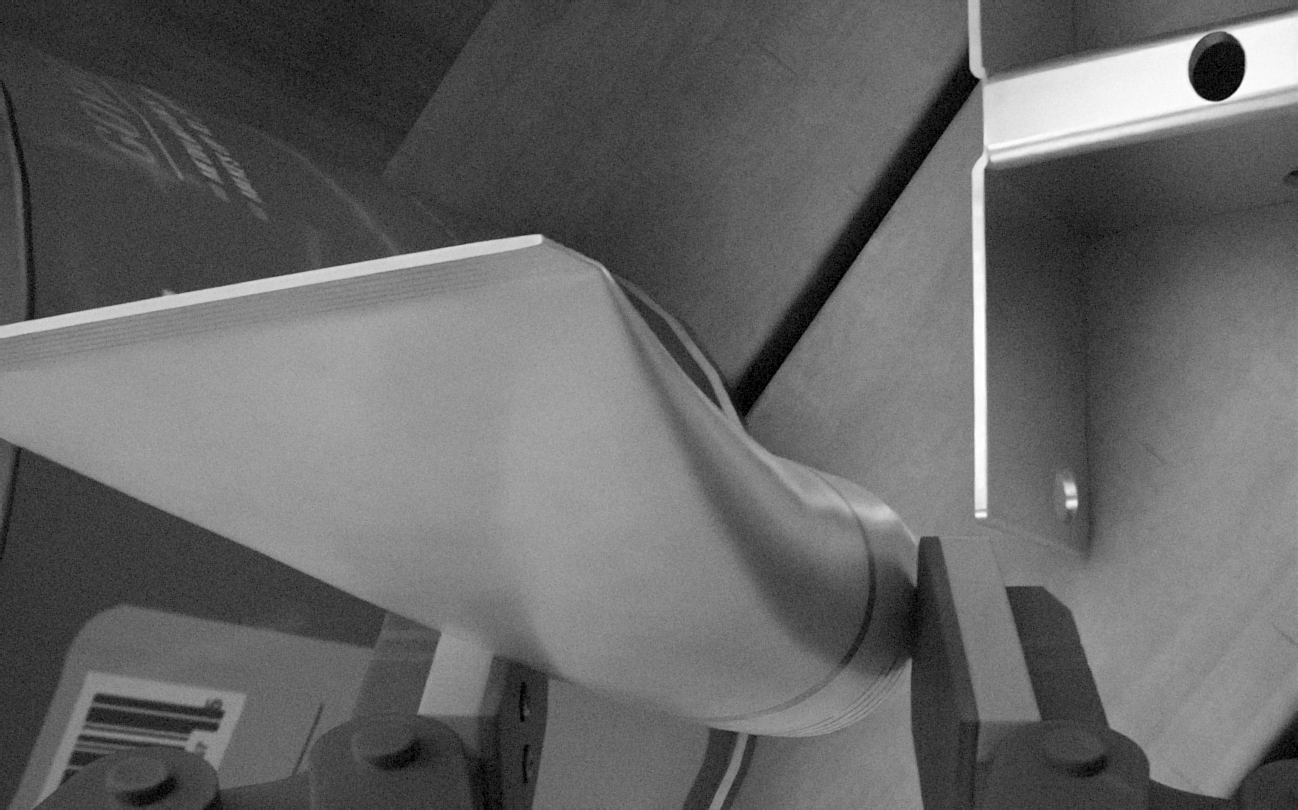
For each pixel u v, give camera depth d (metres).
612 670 0.144
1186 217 0.296
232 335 0.094
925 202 0.330
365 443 0.104
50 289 0.215
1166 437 0.292
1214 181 0.280
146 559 0.221
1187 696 0.280
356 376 0.097
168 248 0.235
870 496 0.188
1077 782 0.136
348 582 0.128
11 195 0.214
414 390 0.098
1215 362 0.290
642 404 0.100
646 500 0.112
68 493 0.212
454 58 0.463
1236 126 0.259
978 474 0.269
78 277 0.219
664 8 0.379
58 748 0.217
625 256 0.370
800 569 0.138
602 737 0.294
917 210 0.331
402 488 0.109
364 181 0.307
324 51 0.438
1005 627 0.160
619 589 0.126
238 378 0.098
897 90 0.339
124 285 0.226
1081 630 0.294
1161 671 0.284
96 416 0.103
